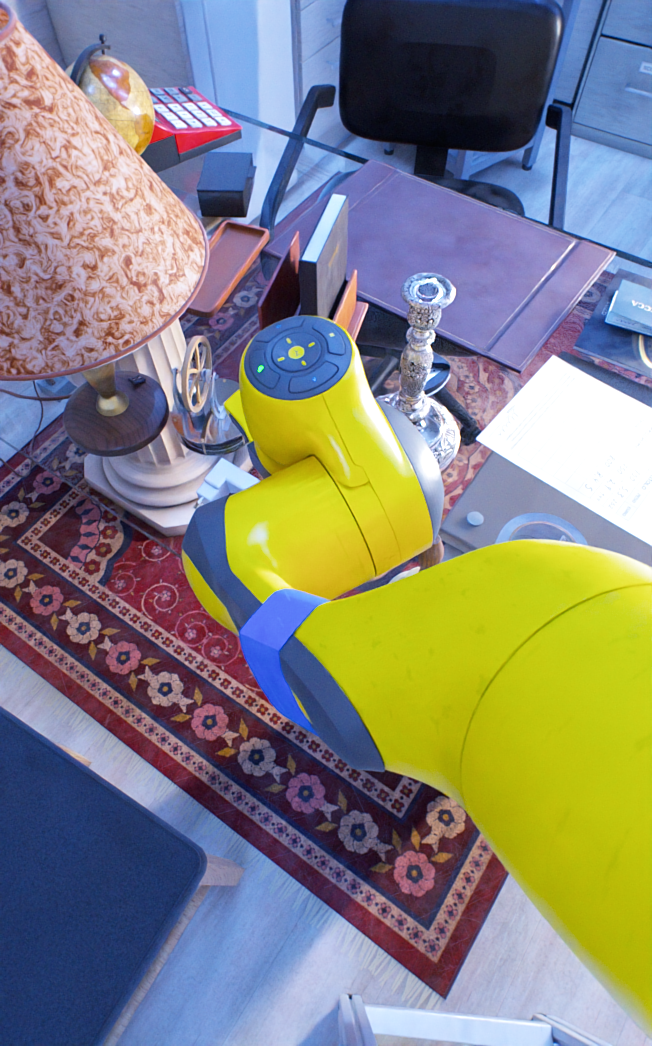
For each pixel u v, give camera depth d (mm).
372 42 1455
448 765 217
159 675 1532
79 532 1739
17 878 902
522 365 975
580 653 181
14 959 857
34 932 870
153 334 665
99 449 906
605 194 2425
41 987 836
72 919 874
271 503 414
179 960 1249
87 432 912
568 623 192
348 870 1313
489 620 213
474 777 198
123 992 838
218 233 1146
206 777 1413
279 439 438
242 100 1997
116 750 1451
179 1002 1216
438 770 228
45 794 952
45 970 846
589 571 212
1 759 982
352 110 1579
